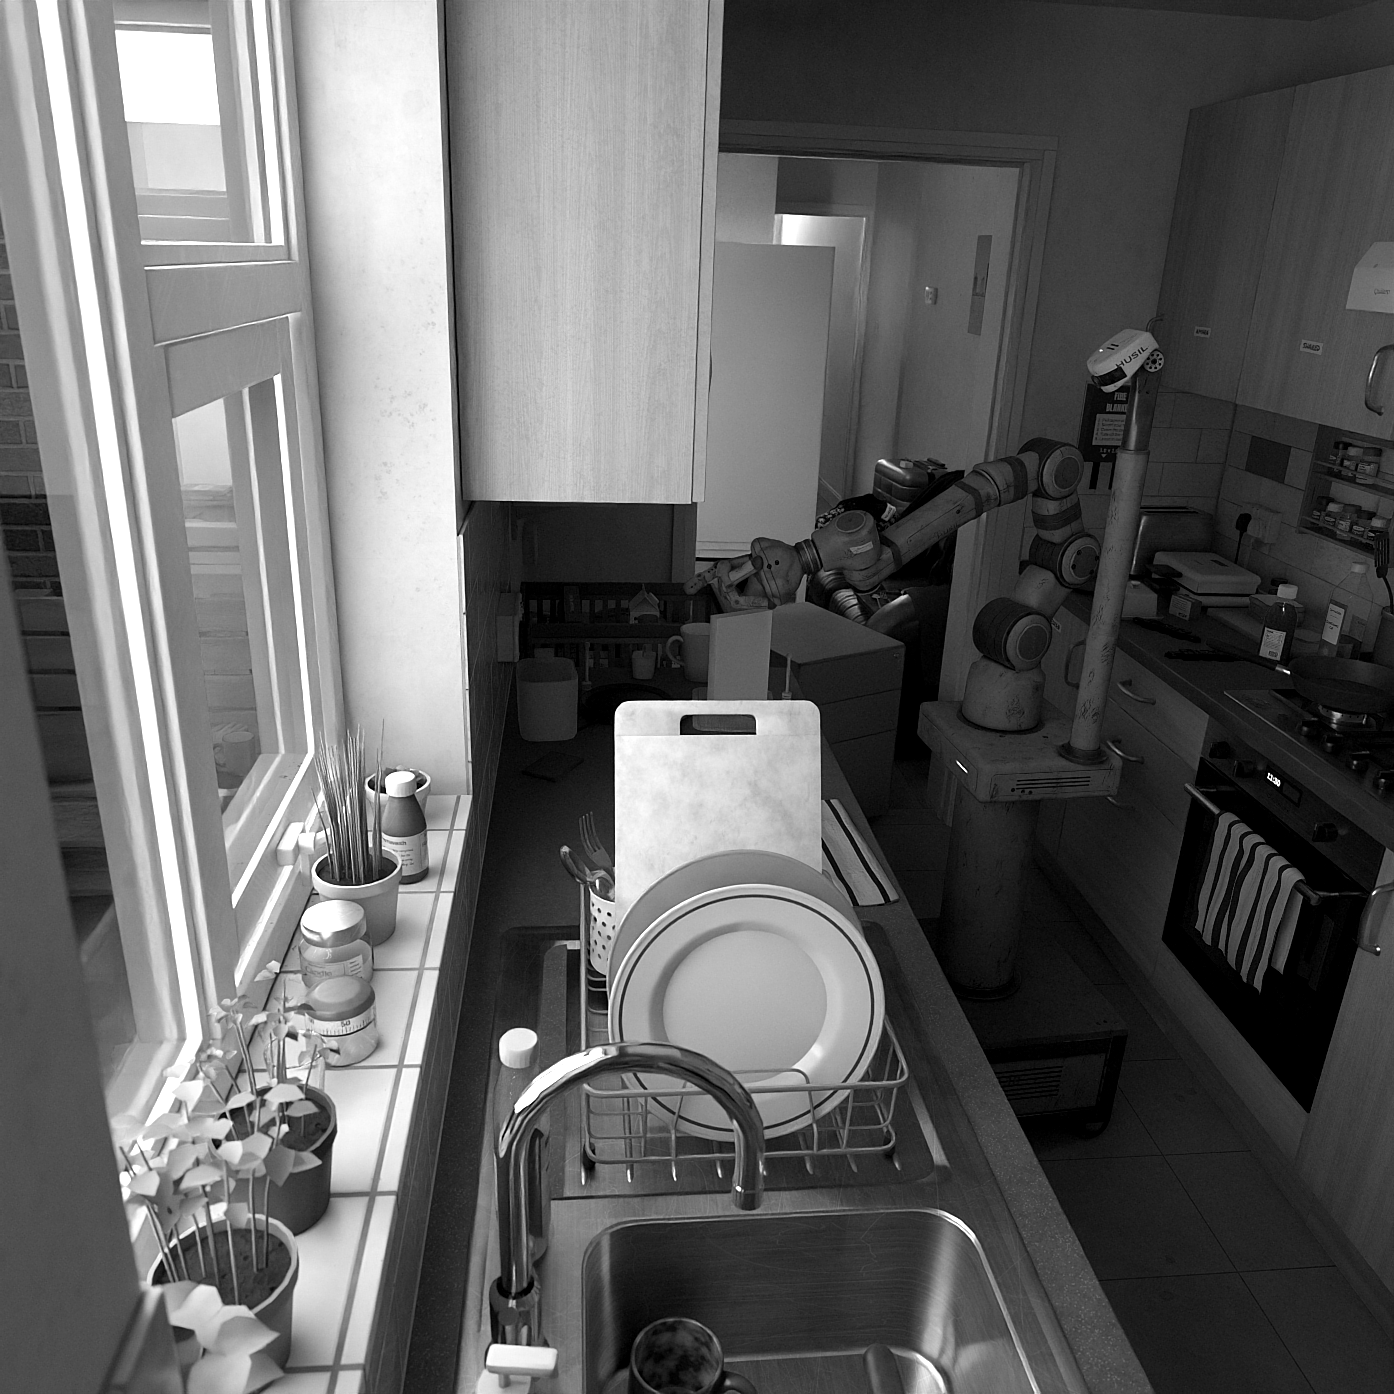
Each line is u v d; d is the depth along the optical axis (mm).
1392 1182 1941
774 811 1340
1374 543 2555
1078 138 3111
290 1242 741
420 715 1489
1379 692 2374
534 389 1423
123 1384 355
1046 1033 2340
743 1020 1132
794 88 3002
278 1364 733
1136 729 2846
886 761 3762
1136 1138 2492
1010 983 2472
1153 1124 2535
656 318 1406
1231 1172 2406
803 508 4421
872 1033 1131
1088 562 2185
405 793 1282
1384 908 1964
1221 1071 2466
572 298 1389
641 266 1383
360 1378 741
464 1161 1136
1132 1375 940
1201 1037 2546
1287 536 3167
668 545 3413
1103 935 3164
